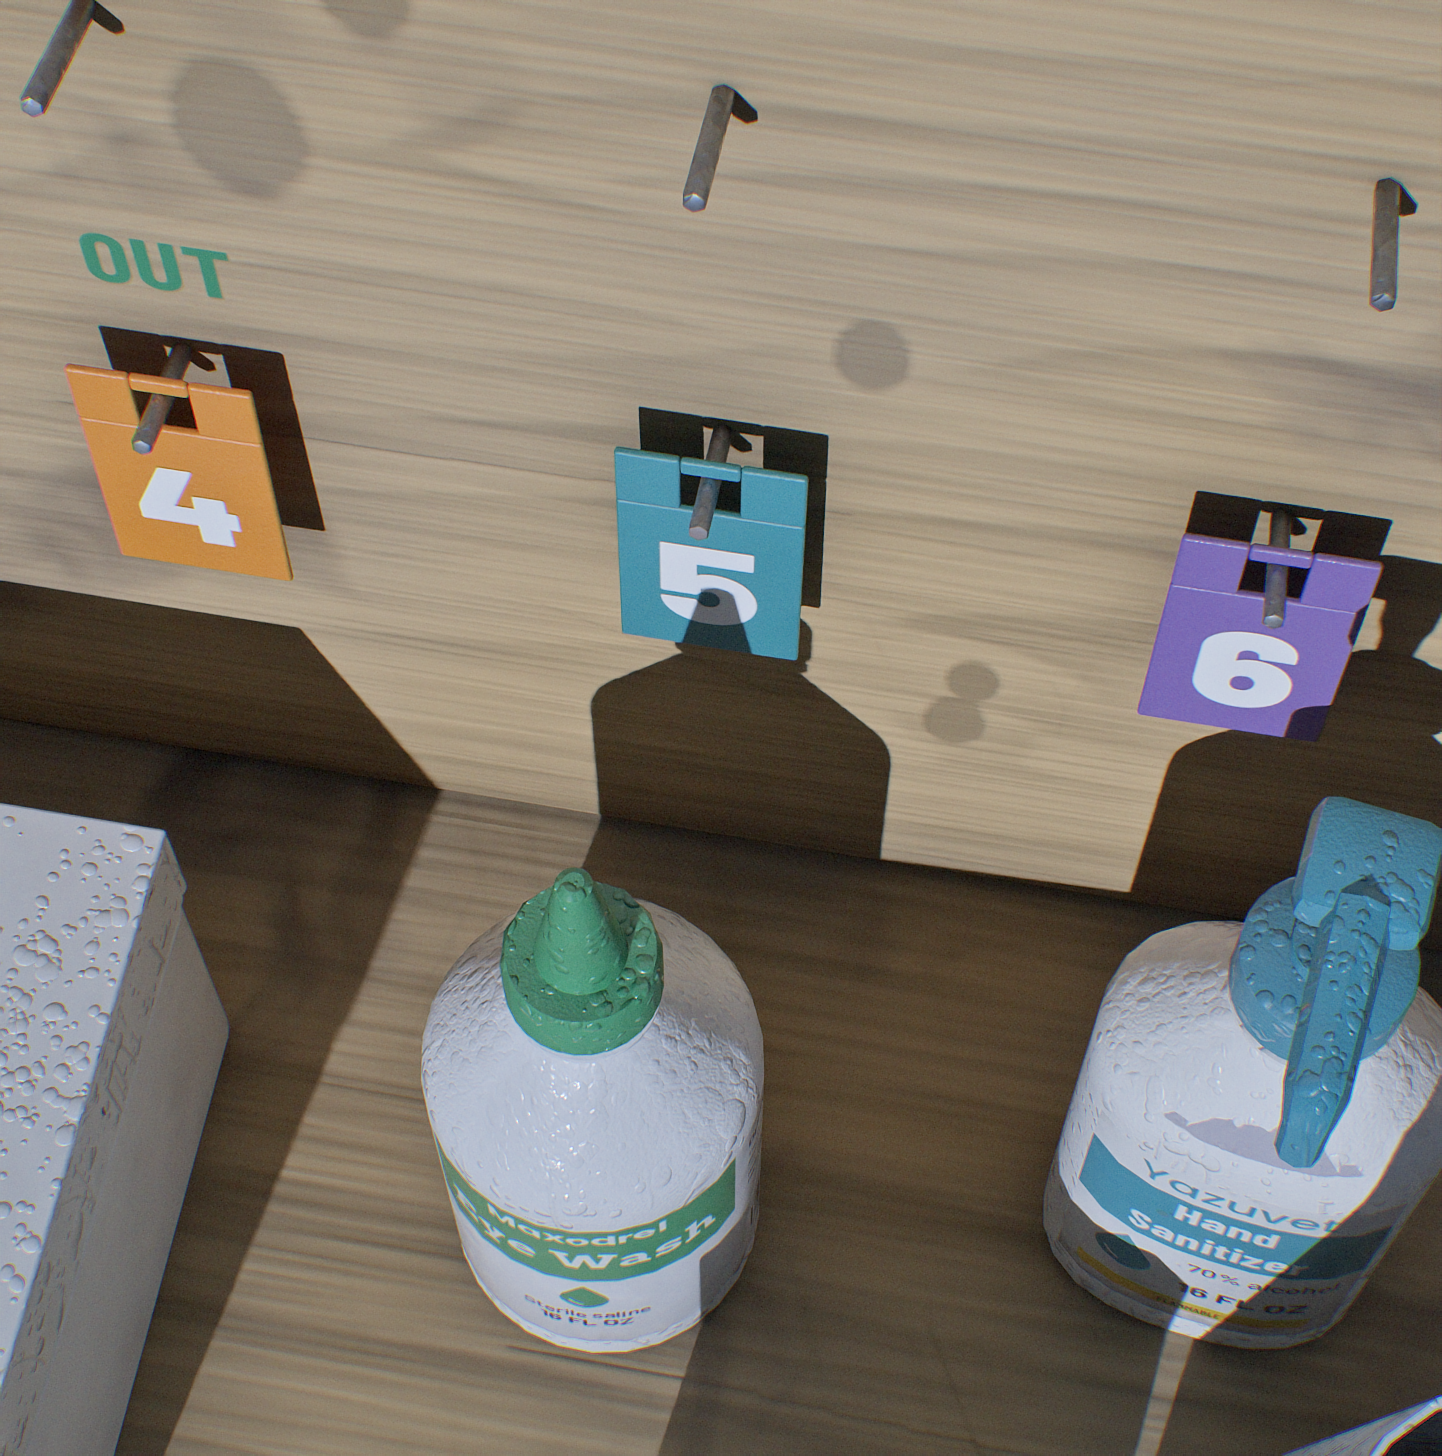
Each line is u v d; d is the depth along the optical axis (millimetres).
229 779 738
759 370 545
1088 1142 608
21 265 558
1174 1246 619
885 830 708
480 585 637
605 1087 565
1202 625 566
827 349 535
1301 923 534
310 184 519
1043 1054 703
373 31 478
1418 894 498
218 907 722
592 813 734
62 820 617
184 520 600
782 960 715
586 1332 650
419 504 611
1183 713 595
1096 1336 671
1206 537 543
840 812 704
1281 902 541
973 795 683
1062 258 499
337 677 689
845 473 571
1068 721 643
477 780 725
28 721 743
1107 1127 592
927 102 469
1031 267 502
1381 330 500
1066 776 666
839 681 646
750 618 594
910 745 667
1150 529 569
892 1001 710
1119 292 504
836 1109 697
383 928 719
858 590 609
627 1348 662
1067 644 614
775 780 695
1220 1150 569
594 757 702
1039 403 538
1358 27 437
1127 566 582
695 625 600
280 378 577
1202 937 579
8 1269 571
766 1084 700
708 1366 668
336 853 729
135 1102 626
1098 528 572
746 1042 588
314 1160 691
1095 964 714
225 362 576
